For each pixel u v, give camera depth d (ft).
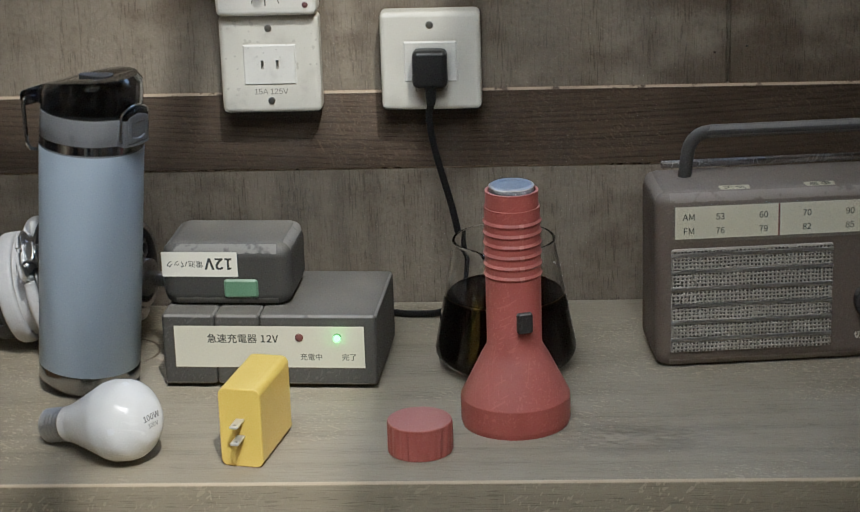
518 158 5.714
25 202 5.828
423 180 5.753
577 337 5.526
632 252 5.790
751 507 4.644
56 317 5.128
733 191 5.164
